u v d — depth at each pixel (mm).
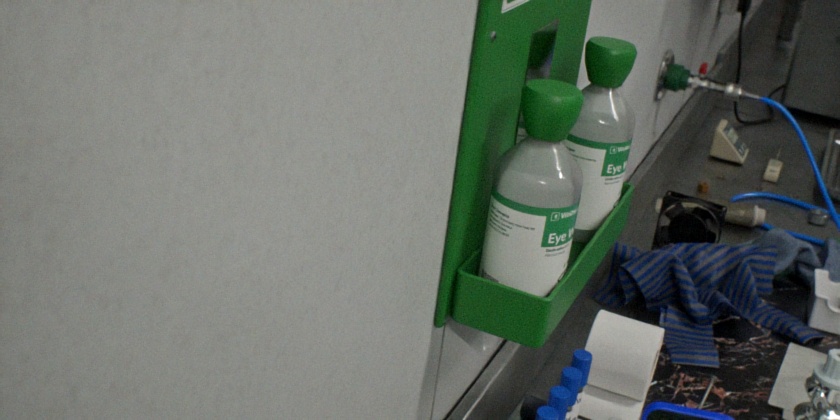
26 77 314
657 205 1635
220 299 467
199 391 472
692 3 1619
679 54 1634
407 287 706
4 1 297
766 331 1286
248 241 477
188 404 466
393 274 672
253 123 452
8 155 316
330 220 557
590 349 1088
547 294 779
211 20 400
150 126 382
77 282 366
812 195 1766
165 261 416
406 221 668
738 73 2038
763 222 1581
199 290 448
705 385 1151
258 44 438
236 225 463
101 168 361
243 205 464
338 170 548
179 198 413
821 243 1564
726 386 1154
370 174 591
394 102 594
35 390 360
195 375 465
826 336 1291
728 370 1187
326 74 505
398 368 736
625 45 886
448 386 877
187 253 430
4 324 335
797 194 1762
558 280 781
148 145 384
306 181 516
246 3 420
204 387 476
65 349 370
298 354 565
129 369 413
